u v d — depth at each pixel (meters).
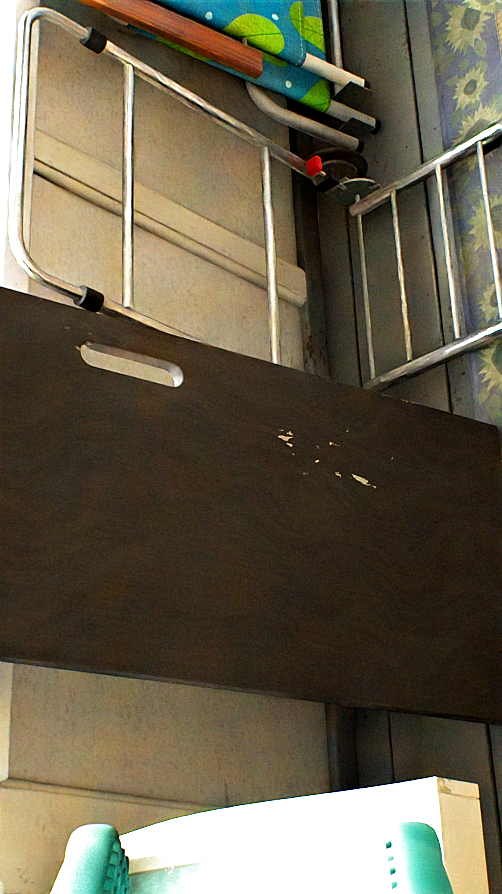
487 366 1.694
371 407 1.536
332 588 1.398
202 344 1.429
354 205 1.914
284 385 1.473
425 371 1.739
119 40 1.837
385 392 1.821
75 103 1.724
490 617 1.511
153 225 1.740
